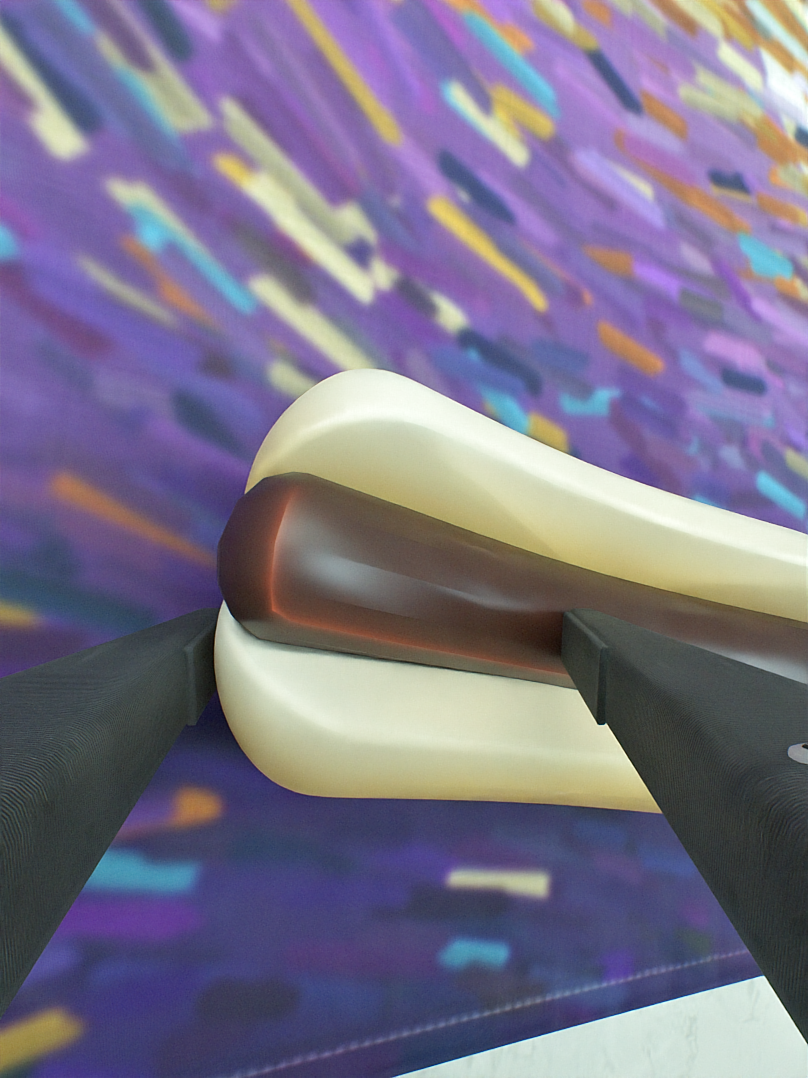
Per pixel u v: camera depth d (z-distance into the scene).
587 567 0.127
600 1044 0.163
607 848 0.167
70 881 0.059
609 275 0.179
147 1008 0.116
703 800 0.063
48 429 0.114
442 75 0.157
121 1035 0.114
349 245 0.143
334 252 0.141
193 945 0.120
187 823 0.121
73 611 0.114
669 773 0.071
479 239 0.159
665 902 0.175
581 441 0.171
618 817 0.169
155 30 0.127
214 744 0.124
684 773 0.067
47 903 0.056
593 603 0.118
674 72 0.196
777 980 0.051
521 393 0.163
